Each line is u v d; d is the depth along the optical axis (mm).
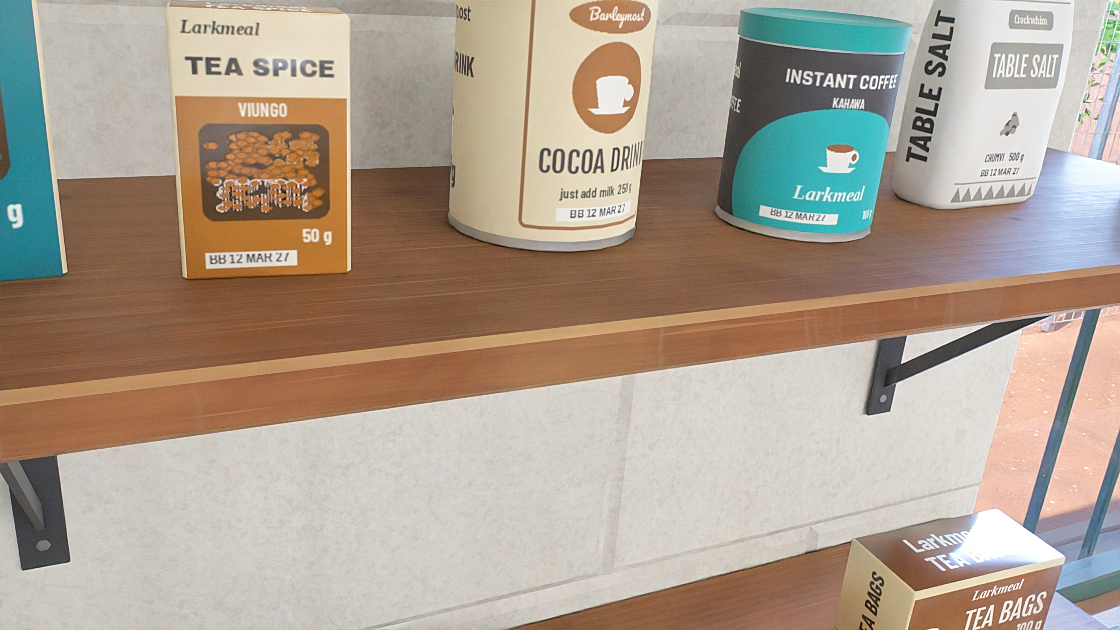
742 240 446
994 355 824
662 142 604
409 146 534
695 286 381
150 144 476
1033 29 513
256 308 327
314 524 595
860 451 793
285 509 582
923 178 529
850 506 812
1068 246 478
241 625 598
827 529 814
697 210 491
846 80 424
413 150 536
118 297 328
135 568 554
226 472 557
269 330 311
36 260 335
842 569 786
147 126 473
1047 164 680
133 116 469
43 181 327
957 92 507
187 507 554
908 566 663
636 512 709
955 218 515
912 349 776
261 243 350
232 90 328
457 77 409
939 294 404
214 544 570
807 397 743
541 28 376
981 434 855
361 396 304
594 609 717
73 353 285
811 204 444
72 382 268
